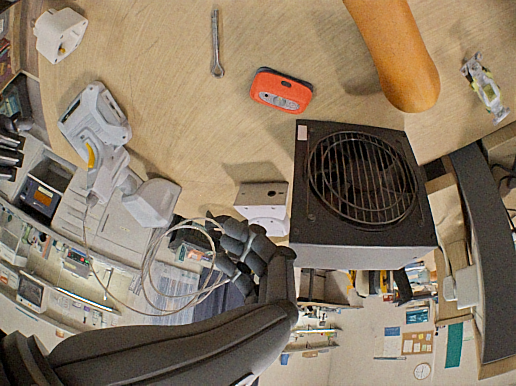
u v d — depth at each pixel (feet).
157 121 0.875
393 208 0.609
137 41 0.531
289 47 0.555
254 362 0.169
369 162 0.655
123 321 5.540
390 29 0.327
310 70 0.615
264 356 0.181
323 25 0.474
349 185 0.638
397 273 1.551
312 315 10.462
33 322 3.131
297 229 0.559
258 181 1.206
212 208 1.581
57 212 3.995
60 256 4.801
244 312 0.206
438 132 0.700
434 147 0.775
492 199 0.579
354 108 0.714
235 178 1.208
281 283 0.295
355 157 0.670
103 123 0.739
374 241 0.527
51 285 4.019
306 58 0.580
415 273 2.383
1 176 0.288
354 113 0.733
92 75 0.629
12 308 2.656
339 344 11.064
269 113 0.796
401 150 0.688
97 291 5.333
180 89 0.723
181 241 6.080
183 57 0.604
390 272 1.197
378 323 9.933
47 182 5.003
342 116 0.756
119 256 4.916
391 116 0.704
